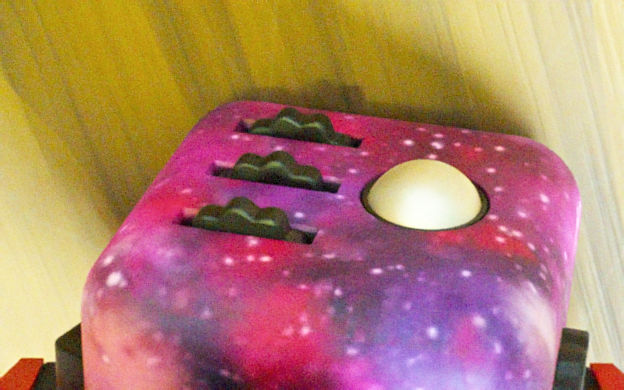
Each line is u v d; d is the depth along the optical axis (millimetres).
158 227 103
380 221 105
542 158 115
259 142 115
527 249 103
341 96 124
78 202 136
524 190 110
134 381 101
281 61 124
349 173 111
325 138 115
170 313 99
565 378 109
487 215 106
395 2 119
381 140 116
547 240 106
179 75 127
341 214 105
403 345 96
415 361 95
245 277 99
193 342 99
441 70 121
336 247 101
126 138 132
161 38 126
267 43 124
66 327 144
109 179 134
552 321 101
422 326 96
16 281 142
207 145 115
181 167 112
